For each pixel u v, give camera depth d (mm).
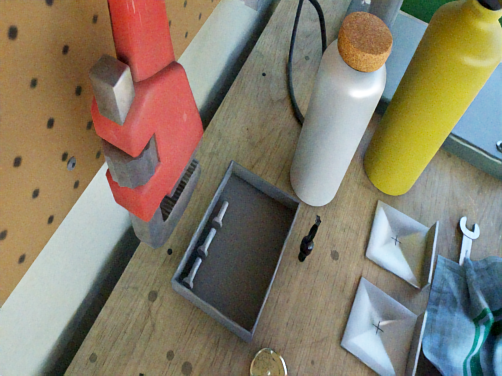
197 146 278
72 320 426
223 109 567
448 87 387
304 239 439
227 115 563
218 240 464
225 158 527
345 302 450
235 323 400
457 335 426
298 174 483
